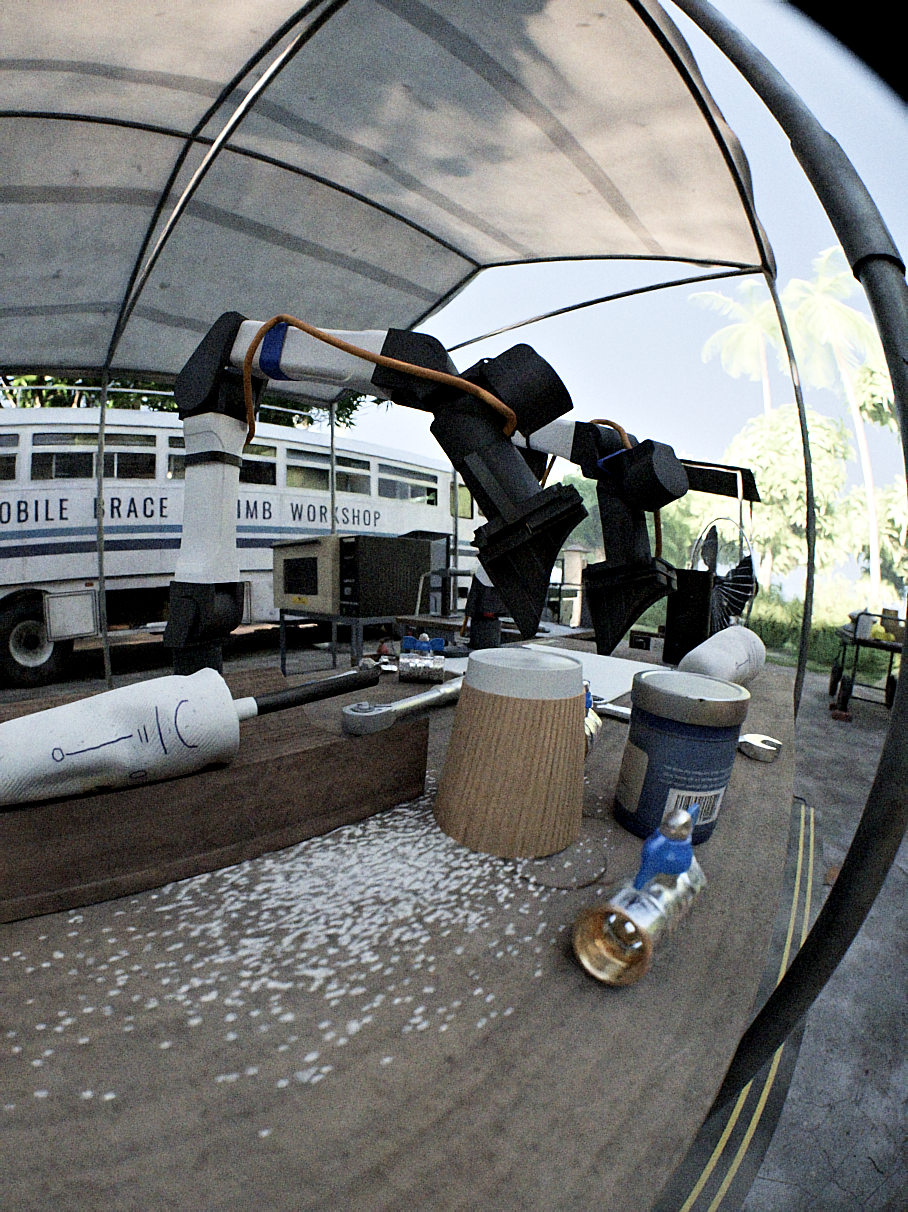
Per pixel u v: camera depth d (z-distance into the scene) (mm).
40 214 1241
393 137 1035
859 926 143
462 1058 119
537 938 175
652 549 11470
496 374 320
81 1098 95
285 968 169
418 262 2184
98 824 196
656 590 424
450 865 240
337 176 1490
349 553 2629
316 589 3490
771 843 198
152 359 2728
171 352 2700
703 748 208
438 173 1238
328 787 272
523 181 1115
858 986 448
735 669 494
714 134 380
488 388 324
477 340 2404
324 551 2745
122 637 7343
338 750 271
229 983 159
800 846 1101
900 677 139
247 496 4792
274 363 407
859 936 590
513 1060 115
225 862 239
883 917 585
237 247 1877
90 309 2074
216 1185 73
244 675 465
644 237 1204
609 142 672
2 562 3514
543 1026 127
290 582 3353
